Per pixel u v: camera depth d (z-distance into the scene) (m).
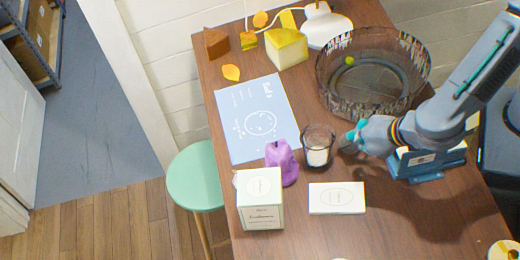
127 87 1.681
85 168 2.652
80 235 2.435
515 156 0.986
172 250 2.196
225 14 1.438
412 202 0.978
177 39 1.517
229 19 1.456
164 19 1.443
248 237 1.082
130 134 2.653
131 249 2.281
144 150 2.556
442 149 0.738
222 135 1.251
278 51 1.220
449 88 0.697
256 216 1.021
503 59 0.629
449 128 0.695
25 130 2.706
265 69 1.310
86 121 2.840
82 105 2.927
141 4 1.388
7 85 2.598
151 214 2.337
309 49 1.288
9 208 2.447
